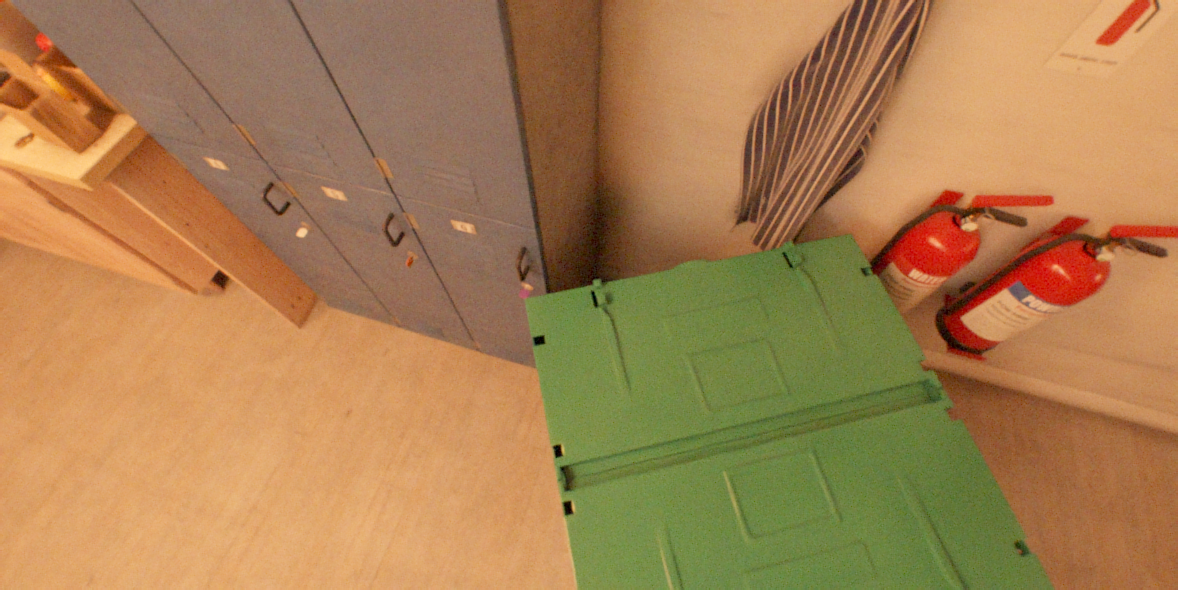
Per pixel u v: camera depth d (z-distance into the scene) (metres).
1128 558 1.460
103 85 0.960
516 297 1.232
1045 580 0.742
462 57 0.632
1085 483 1.560
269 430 1.679
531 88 0.715
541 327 0.950
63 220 1.473
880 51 0.786
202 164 1.127
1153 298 1.194
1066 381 1.592
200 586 1.466
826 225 1.323
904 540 0.765
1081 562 1.458
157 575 1.482
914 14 0.732
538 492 1.573
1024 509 1.527
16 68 0.986
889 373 0.887
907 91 0.947
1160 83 0.807
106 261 1.783
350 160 0.923
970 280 1.333
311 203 1.130
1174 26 0.735
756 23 0.925
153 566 1.493
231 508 1.565
